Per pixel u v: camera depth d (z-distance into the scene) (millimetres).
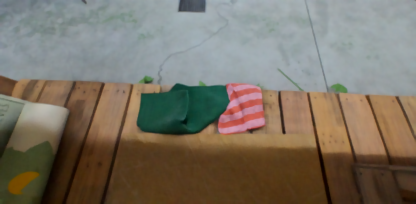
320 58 791
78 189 383
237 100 439
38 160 351
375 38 840
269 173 376
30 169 338
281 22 878
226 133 409
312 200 359
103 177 393
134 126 440
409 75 758
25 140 343
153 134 408
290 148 397
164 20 878
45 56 785
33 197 338
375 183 343
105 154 412
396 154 416
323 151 418
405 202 369
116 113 453
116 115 451
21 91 477
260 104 433
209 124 433
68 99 475
